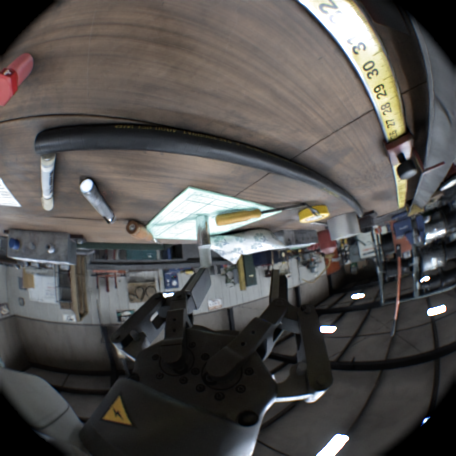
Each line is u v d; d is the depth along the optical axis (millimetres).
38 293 2753
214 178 205
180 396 54
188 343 87
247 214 312
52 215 214
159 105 94
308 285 9755
